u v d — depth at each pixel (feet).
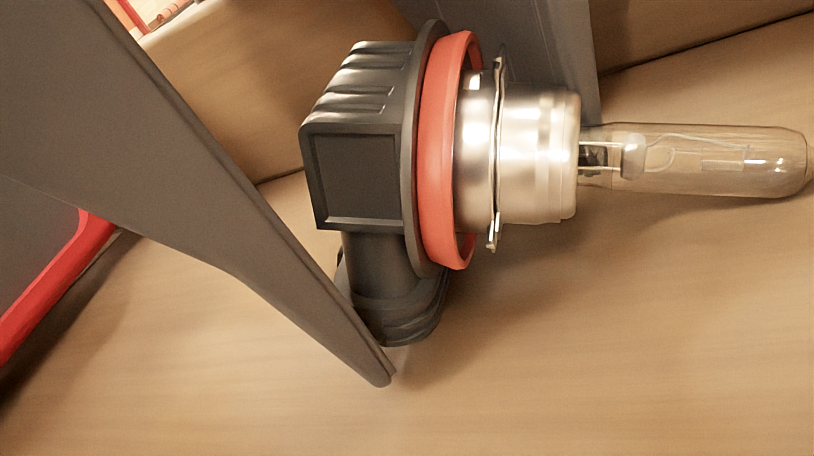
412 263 0.275
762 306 0.239
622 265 0.294
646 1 0.392
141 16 53.846
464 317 0.324
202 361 0.428
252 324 0.430
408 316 0.314
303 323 0.255
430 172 0.255
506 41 0.308
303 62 0.515
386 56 0.302
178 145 0.205
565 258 0.318
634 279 0.283
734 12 0.377
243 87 0.555
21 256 0.585
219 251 0.224
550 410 0.255
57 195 0.191
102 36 0.183
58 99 0.182
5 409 0.541
